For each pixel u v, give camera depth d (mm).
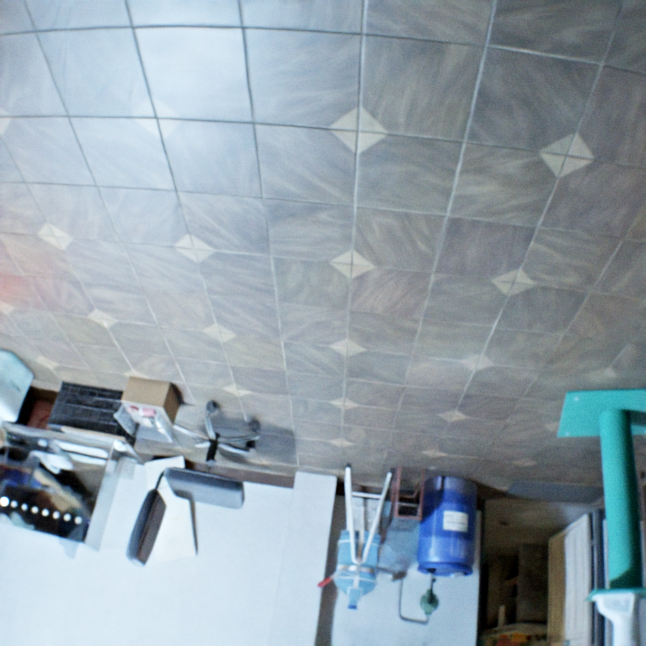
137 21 1278
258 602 3673
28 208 1943
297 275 2071
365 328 2309
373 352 2462
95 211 1914
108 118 1553
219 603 3666
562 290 1922
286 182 1687
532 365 2372
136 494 4085
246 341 2537
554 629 4295
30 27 1306
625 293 1879
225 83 1413
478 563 3792
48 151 1689
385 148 1525
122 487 4113
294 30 1262
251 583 3744
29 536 3883
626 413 2565
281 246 1944
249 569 3797
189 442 3858
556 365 2345
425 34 1223
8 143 1674
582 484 3579
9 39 1339
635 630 2035
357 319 2261
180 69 1389
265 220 1844
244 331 2465
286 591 3597
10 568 3742
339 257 1951
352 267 1990
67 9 1258
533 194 1579
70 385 3270
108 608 3624
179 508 3968
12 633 3479
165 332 2576
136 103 1498
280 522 3980
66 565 3778
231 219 1861
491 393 2636
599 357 2247
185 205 1832
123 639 3511
